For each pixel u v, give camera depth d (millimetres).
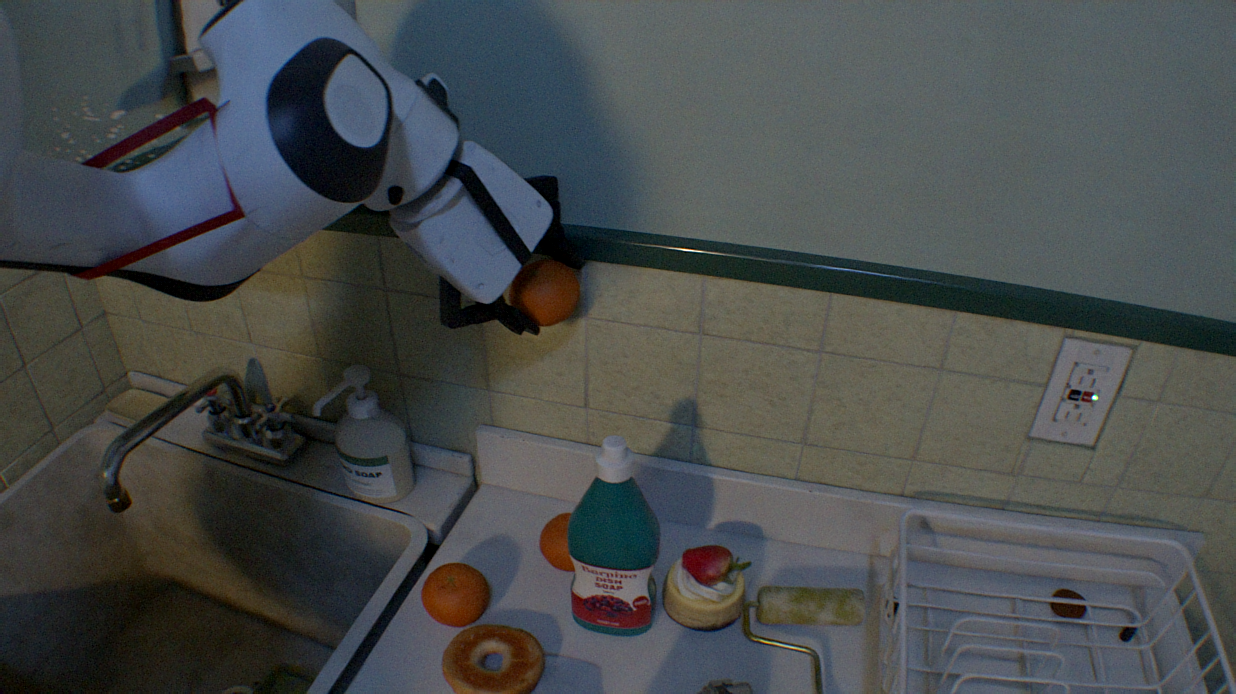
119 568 911
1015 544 681
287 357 836
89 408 894
